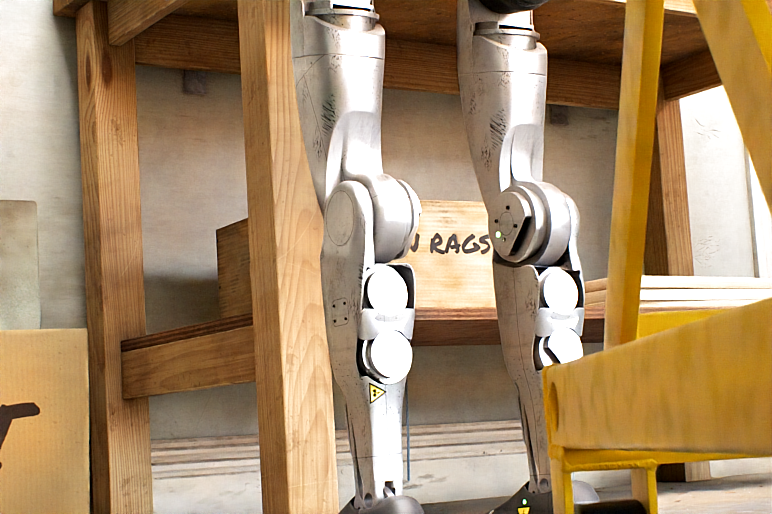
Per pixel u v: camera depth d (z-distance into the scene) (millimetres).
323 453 1770
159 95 2451
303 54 1640
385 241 1566
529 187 1713
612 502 692
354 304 1556
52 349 2082
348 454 2534
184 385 2039
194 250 2450
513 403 2772
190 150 2470
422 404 2660
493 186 1742
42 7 2358
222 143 2505
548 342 1673
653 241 2911
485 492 2680
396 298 1571
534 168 1767
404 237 1587
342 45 1611
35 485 2045
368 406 1556
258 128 1811
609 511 681
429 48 2656
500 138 1736
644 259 2932
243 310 2159
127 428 2223
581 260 2908
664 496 2347
